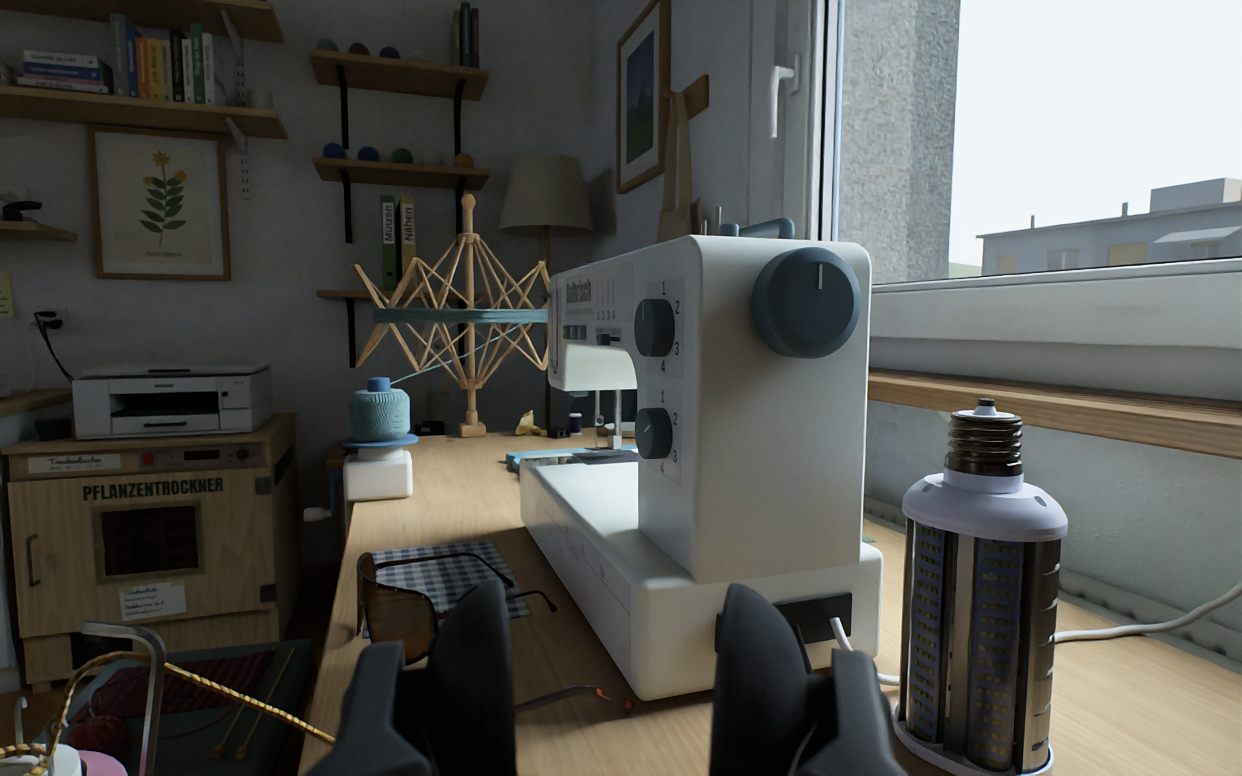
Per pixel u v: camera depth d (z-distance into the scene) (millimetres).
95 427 1772
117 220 2164
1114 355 775
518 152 2568
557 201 2273
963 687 361
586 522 515
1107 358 783
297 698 1170
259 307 2334
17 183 2091
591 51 2622
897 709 404
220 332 2303
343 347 2431
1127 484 742
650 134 2002
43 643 1747
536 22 2548
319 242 2376
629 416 1709
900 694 388
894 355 1115
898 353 1106
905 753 370
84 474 1744
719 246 396
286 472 2136
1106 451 763
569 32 2591
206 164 2229
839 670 100
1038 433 843
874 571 448
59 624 1739
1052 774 353
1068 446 806
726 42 1586
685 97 1731
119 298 2202
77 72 1946
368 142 2399
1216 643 612
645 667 401
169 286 2243
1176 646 591
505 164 2557
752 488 413
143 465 1782
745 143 1492
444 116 2473
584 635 508
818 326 386
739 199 1546
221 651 1261
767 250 406
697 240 395
